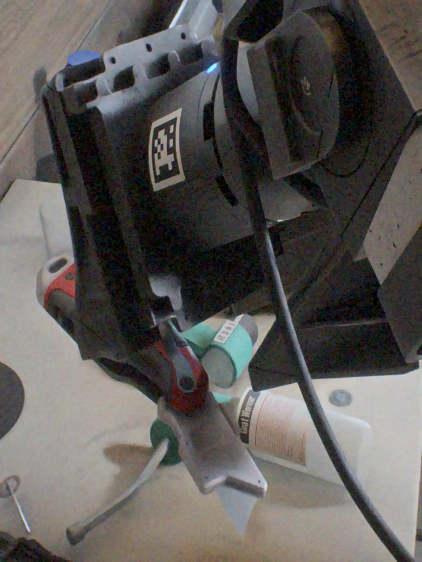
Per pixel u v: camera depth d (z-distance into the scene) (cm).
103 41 165.8
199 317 47.2
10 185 134.2
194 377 52.5
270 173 39.7
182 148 43.0
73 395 103.9
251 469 50.4
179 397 51.7
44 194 131.6
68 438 99.4
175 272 46.1
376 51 30.3
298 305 49.8
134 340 47.1
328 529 90.7
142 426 100.5
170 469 96.2
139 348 47.2
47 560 86.9
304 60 32.9
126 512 92.5
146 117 46.1
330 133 32.0
